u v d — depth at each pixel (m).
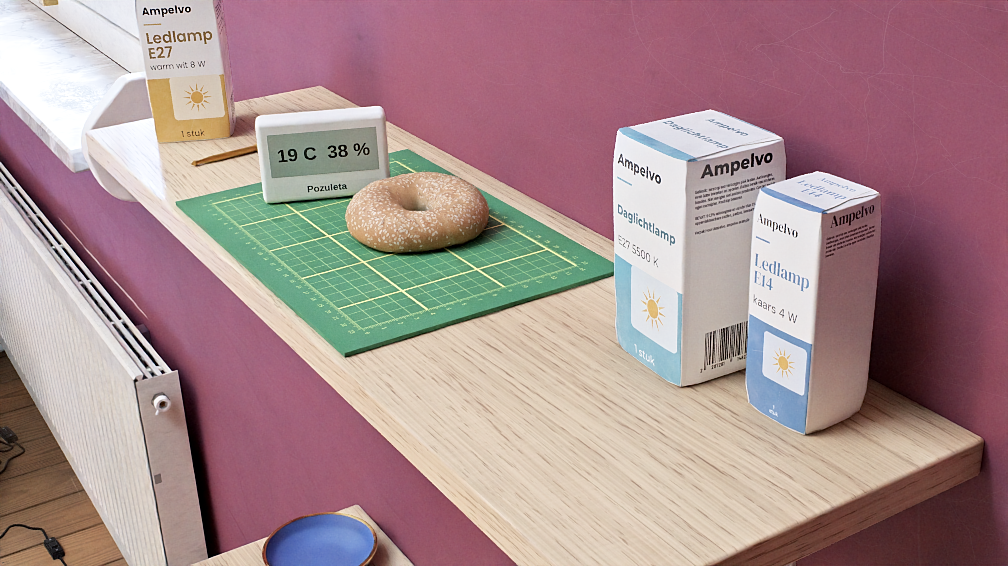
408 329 0.685
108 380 1.924
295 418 1.444
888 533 0.644
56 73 1.896
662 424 0.593
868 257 0.559
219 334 1.630
